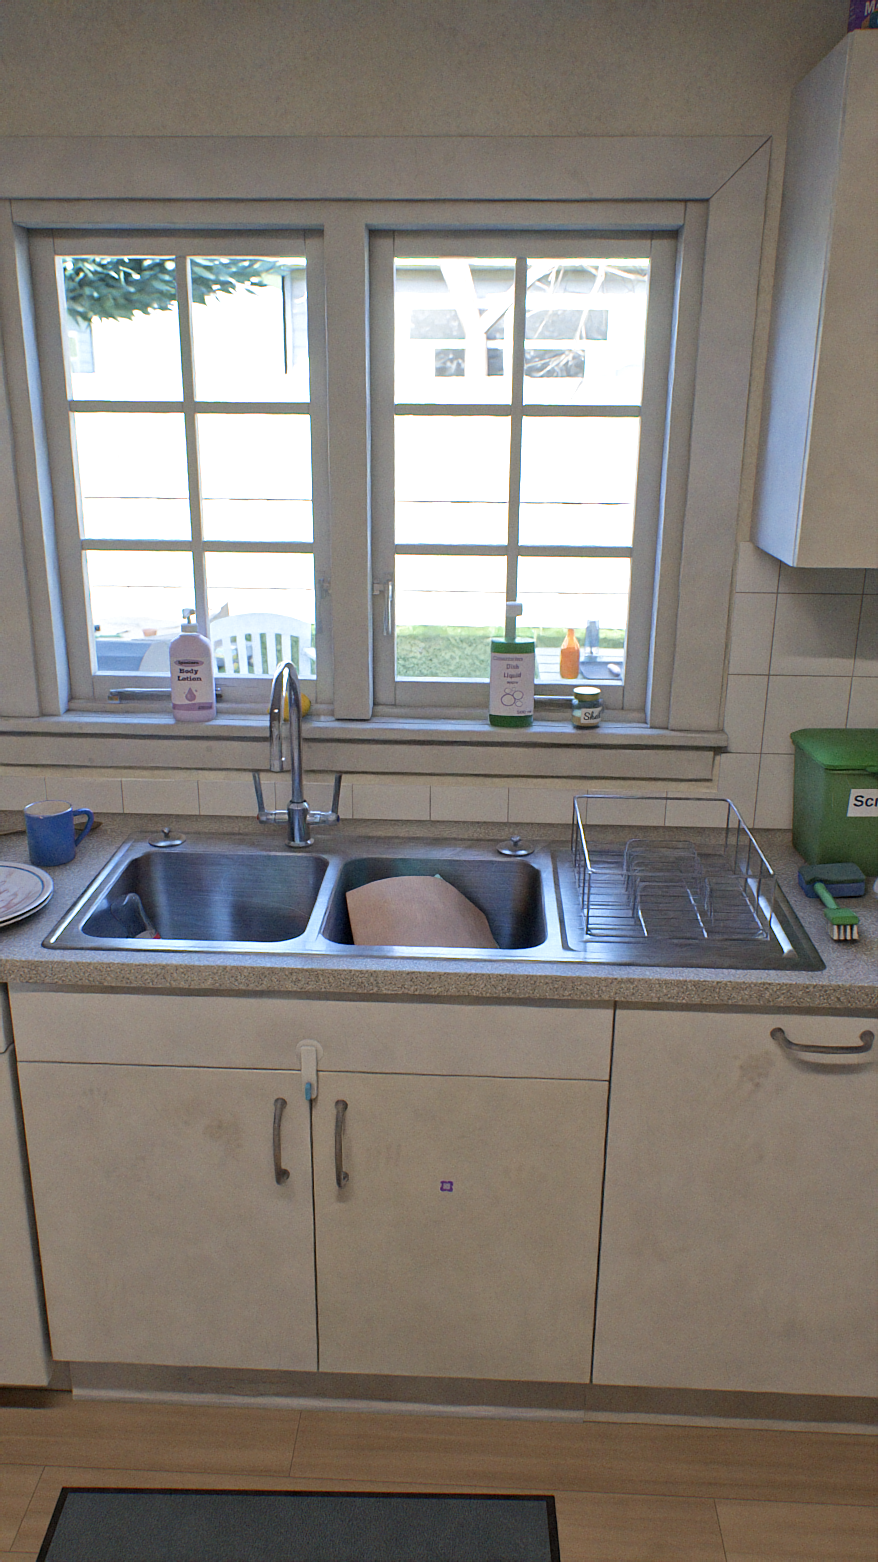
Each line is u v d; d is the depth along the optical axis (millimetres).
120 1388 2043
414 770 2202
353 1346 1906
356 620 2131
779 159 1861
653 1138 1752
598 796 2029
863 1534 1825
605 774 2186
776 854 2092
